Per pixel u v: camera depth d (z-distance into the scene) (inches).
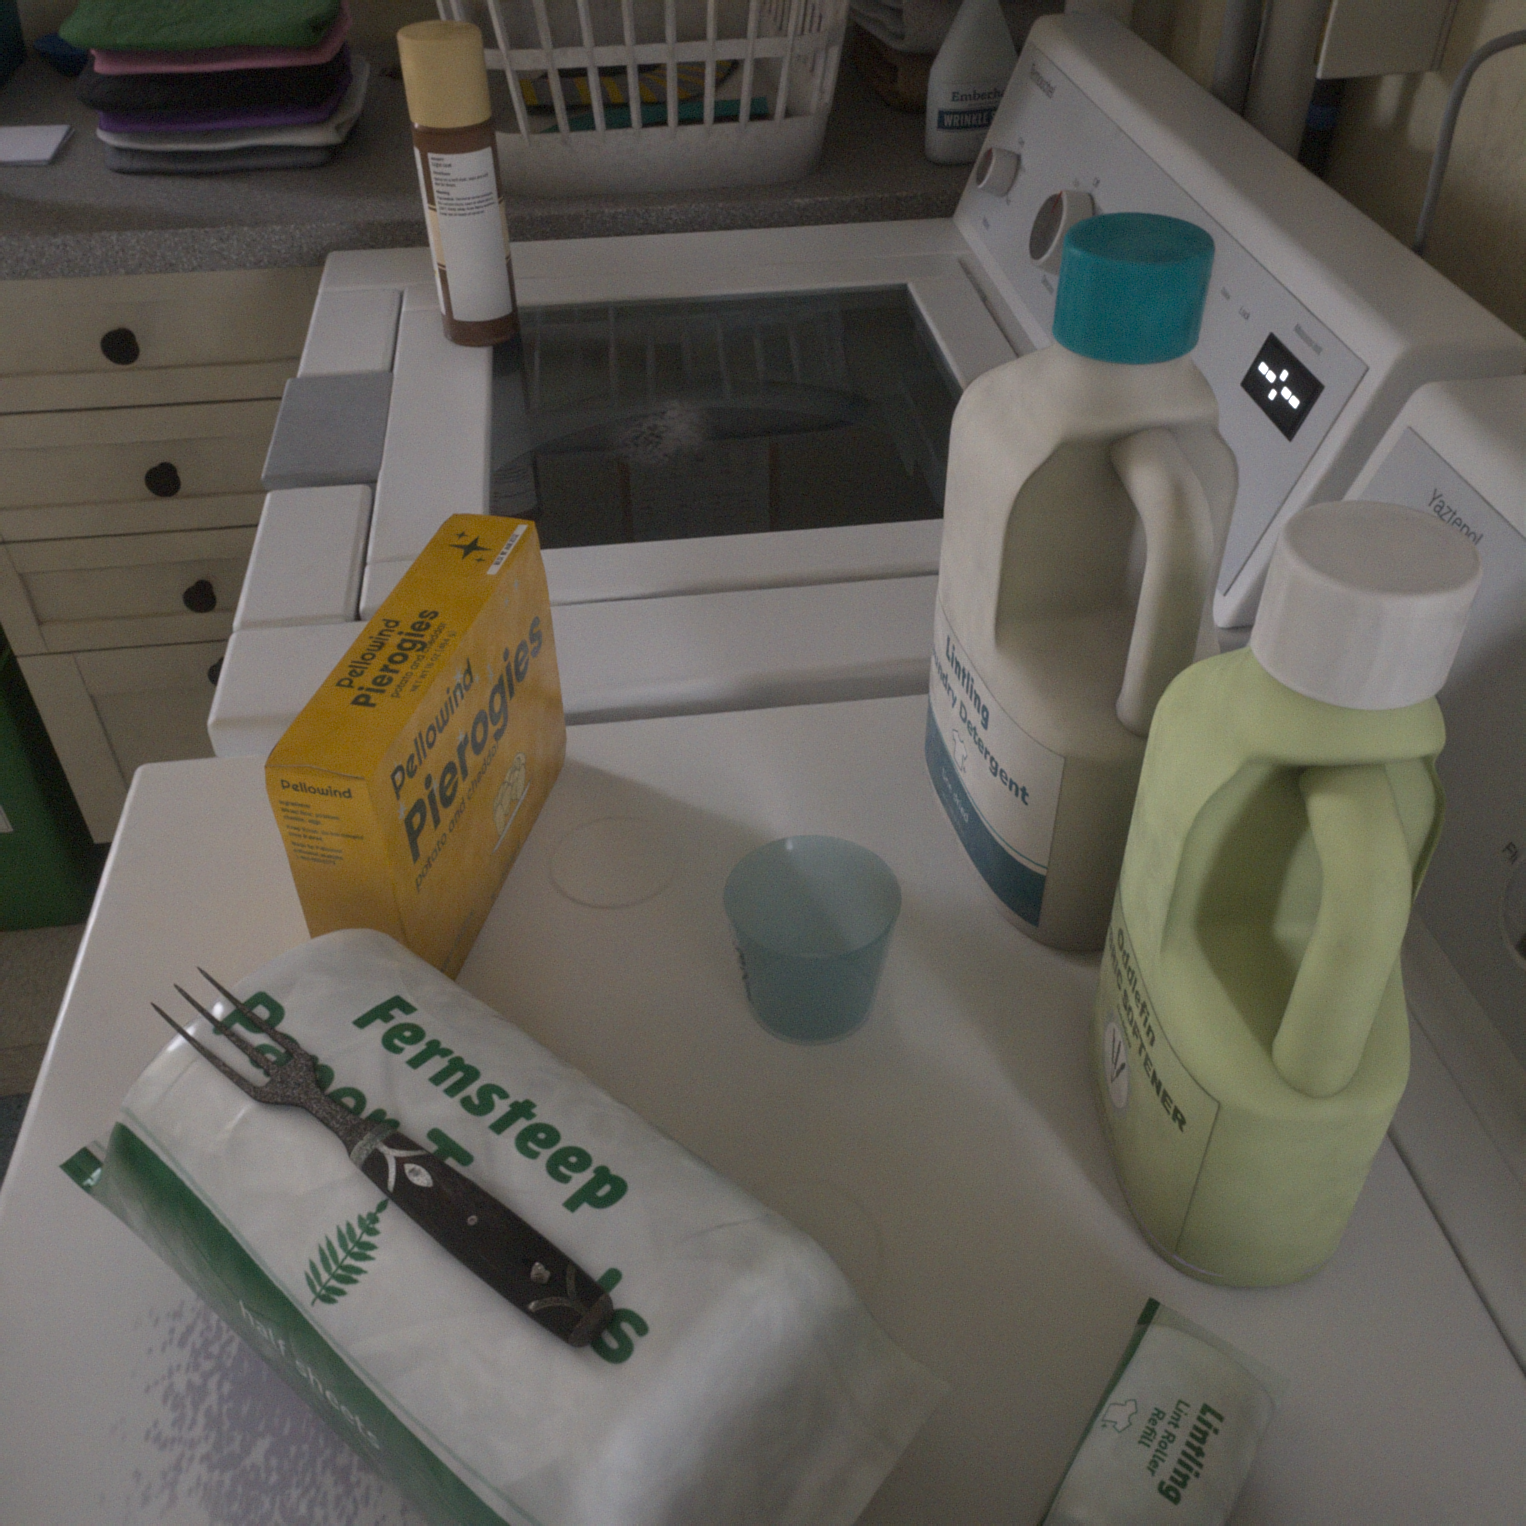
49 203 54.44
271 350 57.53
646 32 69.62
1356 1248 20.92
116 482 60.18
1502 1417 19.08
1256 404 32.97
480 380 42.70
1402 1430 18.94
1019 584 22.73
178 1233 17.43
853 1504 16.12
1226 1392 17.38
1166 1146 19.47
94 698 66.64
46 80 66.59
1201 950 18.70
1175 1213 19.81
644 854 27.29
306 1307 15.99
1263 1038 18.14
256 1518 18.22
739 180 55.60
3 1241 21.22
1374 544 15.72
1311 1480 18.46
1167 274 19.85
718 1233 15.71
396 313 47.04
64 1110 22.96
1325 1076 17.44
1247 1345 19.81
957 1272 20.64
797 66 60.95
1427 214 32.76
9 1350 19.95
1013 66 55.68
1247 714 16.71
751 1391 15.37
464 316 43.89
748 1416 15.39
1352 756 16.15
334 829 21.26
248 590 34.37
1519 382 27.56
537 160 53.84
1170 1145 19.36
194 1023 17.97
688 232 54.85
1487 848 24.04
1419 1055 23.55
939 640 26.24
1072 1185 21.72
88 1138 22.55
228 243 52.95
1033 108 47.66
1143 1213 20.61
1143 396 20.89
